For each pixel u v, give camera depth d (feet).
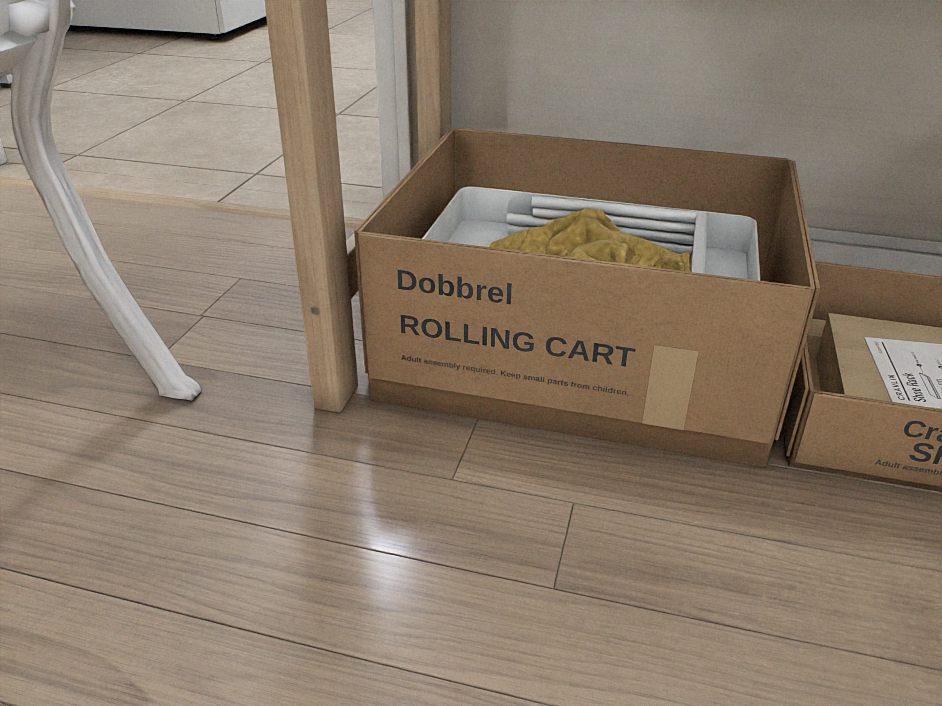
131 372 3.656
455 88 4.348
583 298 2.927
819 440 3.014
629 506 2.948
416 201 3.666
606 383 3.094
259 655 2.409
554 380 3.150
